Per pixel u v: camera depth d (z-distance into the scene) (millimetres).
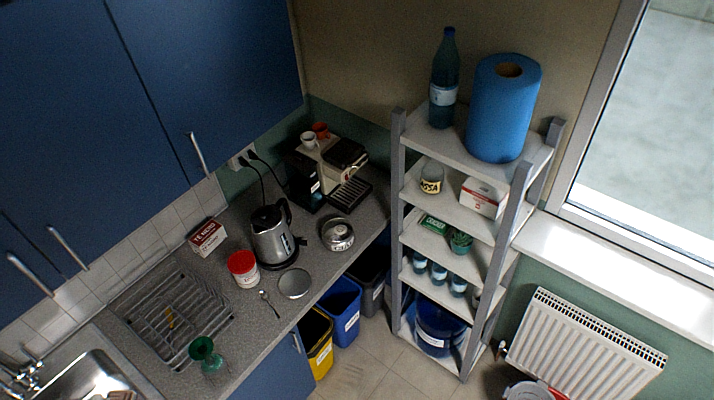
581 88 1287
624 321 1747
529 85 1185
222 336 1623
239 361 1560
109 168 1140
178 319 1676
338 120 2111
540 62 1316
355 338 2567
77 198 1108
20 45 880
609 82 1234
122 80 1068
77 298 1618
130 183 1206
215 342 1610
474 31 1389
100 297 1695
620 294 1430
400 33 1572
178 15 1106
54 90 962
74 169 1070
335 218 1867
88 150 1077
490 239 1520
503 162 1368
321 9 1739
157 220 1748
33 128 962
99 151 1099
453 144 1443
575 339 1848
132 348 1613
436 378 2398
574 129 1386
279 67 1449
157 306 1603
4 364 1428
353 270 2711
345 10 1666
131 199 1230
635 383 1773
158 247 1811
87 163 1089
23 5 856
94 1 948
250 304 1700
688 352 1640
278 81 1473
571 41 1225
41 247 1091
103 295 1702
